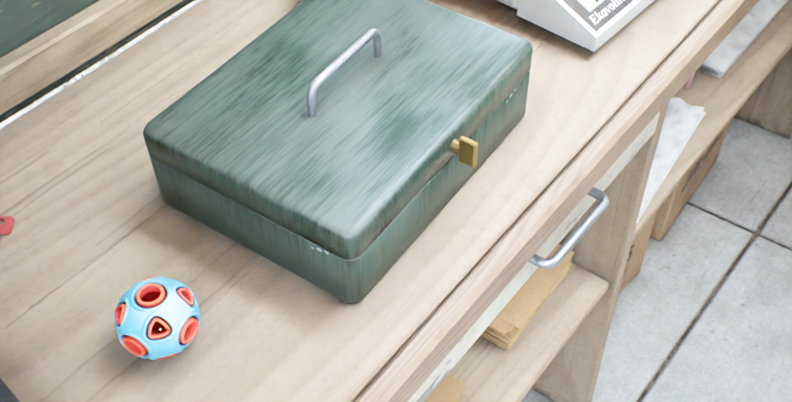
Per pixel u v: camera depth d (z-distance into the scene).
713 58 1.693
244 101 0.854
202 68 1.032
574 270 1.479
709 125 1.607
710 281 1.966
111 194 0.907
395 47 0.904
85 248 0.862
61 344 0.794
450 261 0.847
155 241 0.867
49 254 0.858
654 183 1.512
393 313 0.809
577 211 1.099
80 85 1.013
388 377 0.767
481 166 0.927
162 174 0.858
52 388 0.766
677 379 1.810
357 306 0.814
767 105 2.219
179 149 0.816
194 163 0.810
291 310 0.812
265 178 0.789
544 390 1.771
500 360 1.369
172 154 0.823
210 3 1.110
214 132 0.827
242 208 0.812
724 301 1.931
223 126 0.832
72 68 1.008
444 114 0.840
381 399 0.755
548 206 0.891
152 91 1.006
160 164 0.847
